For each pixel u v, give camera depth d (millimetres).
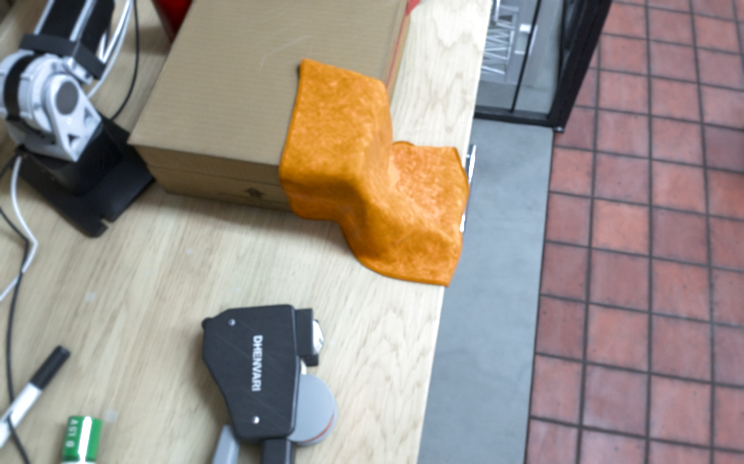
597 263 1576
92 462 554
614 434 1384
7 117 598
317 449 567
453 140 718
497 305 1540
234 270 657
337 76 625
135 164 719
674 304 1513
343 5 682
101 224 684
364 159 589
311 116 612
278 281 648
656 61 1871
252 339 577
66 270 670
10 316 643
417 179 691
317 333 581
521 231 1632
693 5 1975
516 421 1409
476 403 1433
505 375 1459
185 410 592
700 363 1441
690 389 1415
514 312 1529
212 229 683
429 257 646
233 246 671
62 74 621
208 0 701
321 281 645
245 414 545
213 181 654
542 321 1514
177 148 606
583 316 1514
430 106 743
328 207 646
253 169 611
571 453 1369
